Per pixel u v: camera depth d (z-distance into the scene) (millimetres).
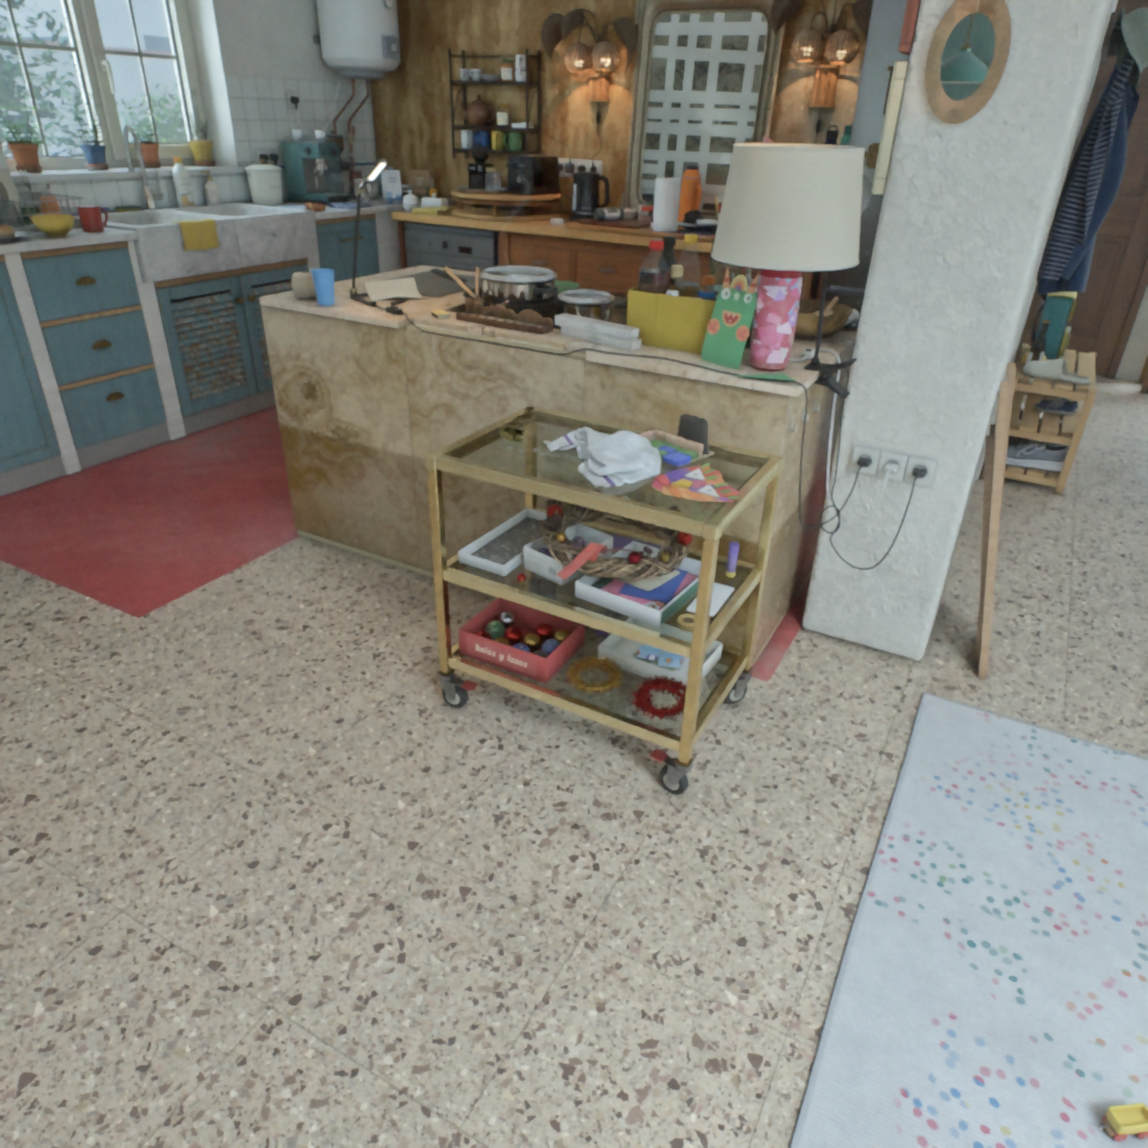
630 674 2329
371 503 2766
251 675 2270
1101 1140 1283
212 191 4232
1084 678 2381
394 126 5088
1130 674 2406
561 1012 1445
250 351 4077
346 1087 1323
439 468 1834
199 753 1991
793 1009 1463
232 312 3928
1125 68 2909
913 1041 1413
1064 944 1591
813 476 2442
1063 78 1717
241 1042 1381
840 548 2388
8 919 1573
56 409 3322
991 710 2236
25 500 3208
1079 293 5217
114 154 3987
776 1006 1467
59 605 2552
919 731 2140
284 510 3202
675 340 2165
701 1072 1361
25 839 1744
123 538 2956
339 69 4633
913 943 1583
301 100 4643
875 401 2169
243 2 4193
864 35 3716
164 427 3782
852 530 2348
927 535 2251
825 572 2442
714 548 1586
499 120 4630
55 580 2684
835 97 3904
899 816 1873
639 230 3995
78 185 3720
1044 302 3789
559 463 2330
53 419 3322
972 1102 1327
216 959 1514
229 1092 1311
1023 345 4038
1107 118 3021
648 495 2232
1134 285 5062
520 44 4509
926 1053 1395
